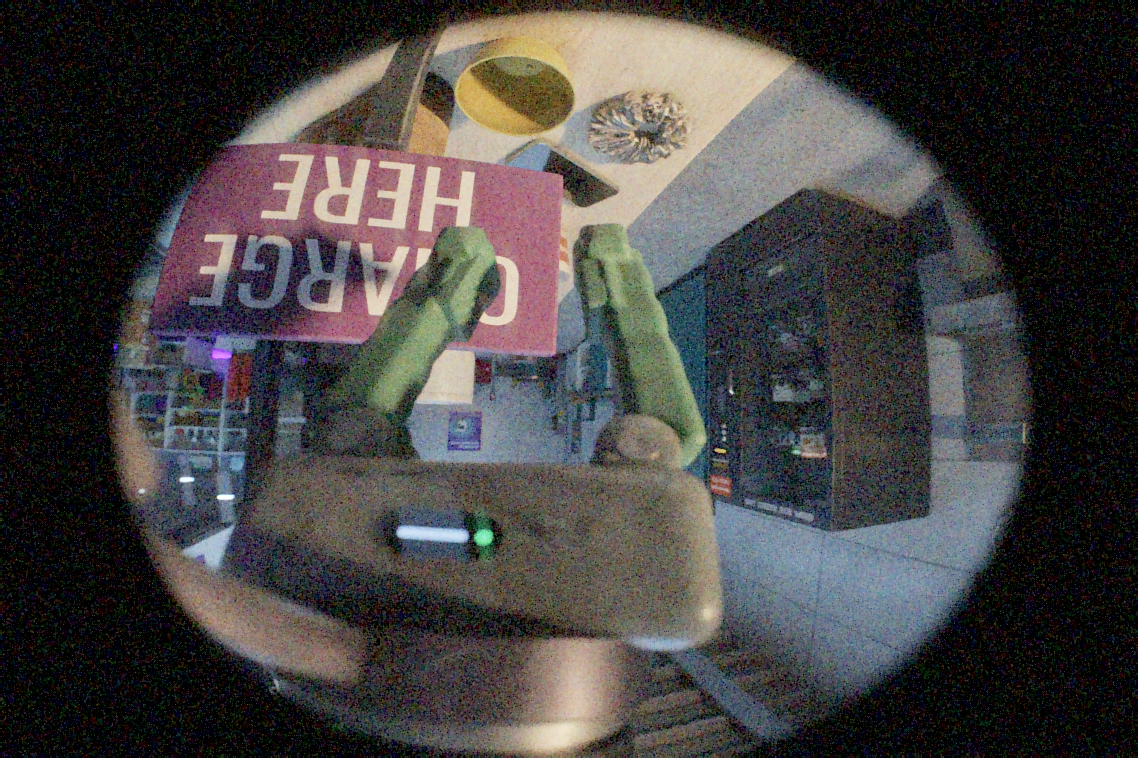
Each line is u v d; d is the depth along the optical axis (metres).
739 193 1.817
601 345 4.404
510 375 7.613
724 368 2.228
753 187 1.756
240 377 4.304
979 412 1.484
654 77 0.330
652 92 0.351
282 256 0.193
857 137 1.305
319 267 0.198
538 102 0.338
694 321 2.683
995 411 1.412
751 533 2.896
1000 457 1.371
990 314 1.191
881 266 1.710
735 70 0.308
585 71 0.326
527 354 0.231
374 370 0.103
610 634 0.054
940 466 1.679
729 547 3.117
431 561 0.059
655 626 0.053
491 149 0.450
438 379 0.974
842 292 1.610
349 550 0.060
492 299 0.152
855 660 1.902
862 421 1.583
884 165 1.450
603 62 0.313
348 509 0.065
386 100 0.207
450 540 0.061
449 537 0.061
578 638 0.054
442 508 0.064
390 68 0.209
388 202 0.210
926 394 1.734
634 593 0.056
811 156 1.478
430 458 7.091
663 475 0.068
